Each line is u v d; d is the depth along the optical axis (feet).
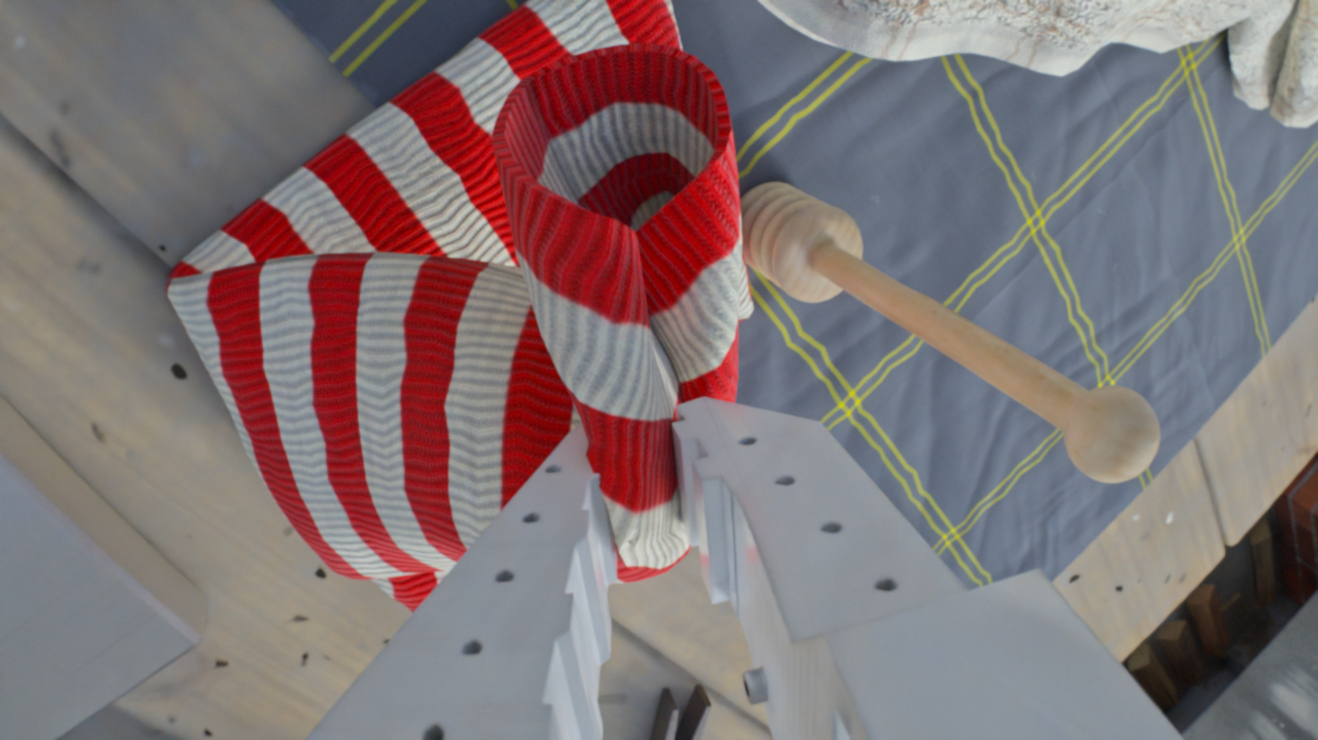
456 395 0.421
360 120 0.508
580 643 0.251
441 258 0.465
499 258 0.548
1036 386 0.353
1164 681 5.912
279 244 0.509
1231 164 0.759
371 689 0.216
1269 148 0.770
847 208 0.637
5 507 0.468
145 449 0.545
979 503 0.825
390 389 0.442
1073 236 0.723
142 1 0.434
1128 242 0.748
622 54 0.360
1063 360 0.783
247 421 0.492
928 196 0.656
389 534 0.471
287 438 0.483
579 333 0.296
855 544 0.249
